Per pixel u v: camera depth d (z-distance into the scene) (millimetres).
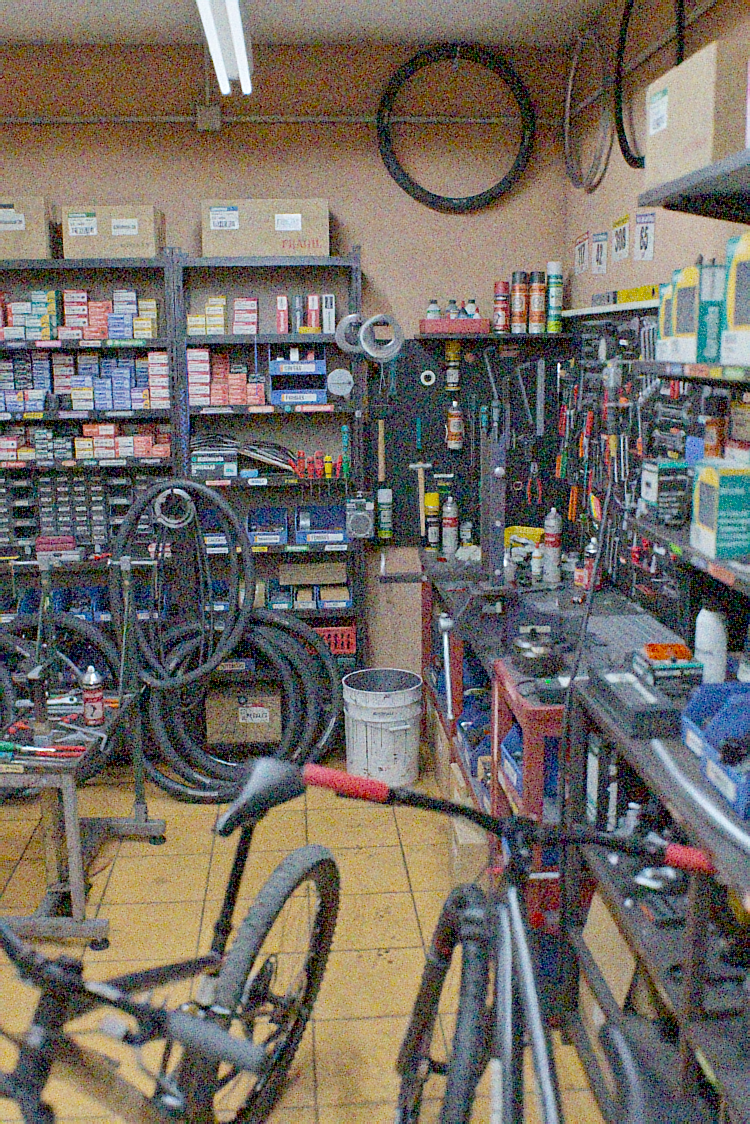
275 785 2001
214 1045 1208
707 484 2313
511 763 2924
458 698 3988
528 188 4589
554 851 2890
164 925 3370
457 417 4662
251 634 4319
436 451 4763
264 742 4659
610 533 4019
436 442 4756
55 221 4426
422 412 4725
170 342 4289
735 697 1988
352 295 4617
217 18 2967
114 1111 1680
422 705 4935
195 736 4621
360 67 4443
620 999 2343
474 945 1965
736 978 1946
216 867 3749
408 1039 2040
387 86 4398
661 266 3433
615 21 3819
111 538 4578
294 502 4773
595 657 2981
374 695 4275
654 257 3497
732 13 2810
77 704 3712
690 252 3178
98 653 4416
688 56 3135
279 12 3980
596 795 2548
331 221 4556
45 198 4216
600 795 2546
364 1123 2489
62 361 4454
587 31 3960
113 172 4450
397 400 4707
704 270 2219
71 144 4416
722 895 2282
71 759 3213
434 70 4467
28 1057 1403
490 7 3943
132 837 3984
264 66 4414
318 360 4353
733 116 2131
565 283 4646
